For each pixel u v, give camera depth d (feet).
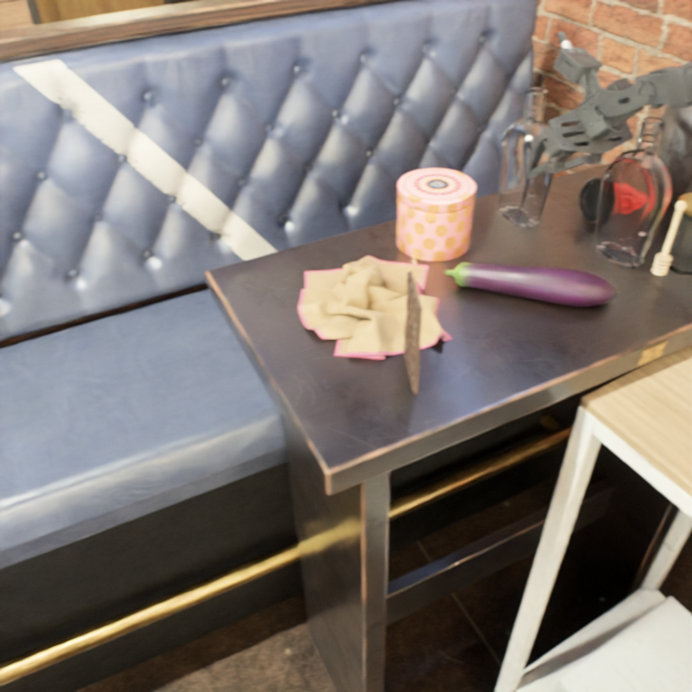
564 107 5.819
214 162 4.354
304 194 4.741
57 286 4.237
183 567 4.627
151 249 4.477
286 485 4.613
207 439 3.685
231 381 4.010
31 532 3.424
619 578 5.243
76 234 4.144
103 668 4.903
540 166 2.986
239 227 4.617
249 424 3.765
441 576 4.476
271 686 4.941
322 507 3.427
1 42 3.563
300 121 4.434
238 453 3.793
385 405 2.416
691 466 2.400
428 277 3.046
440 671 4.999
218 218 4.526
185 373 4.082
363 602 3.254
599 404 2.659
